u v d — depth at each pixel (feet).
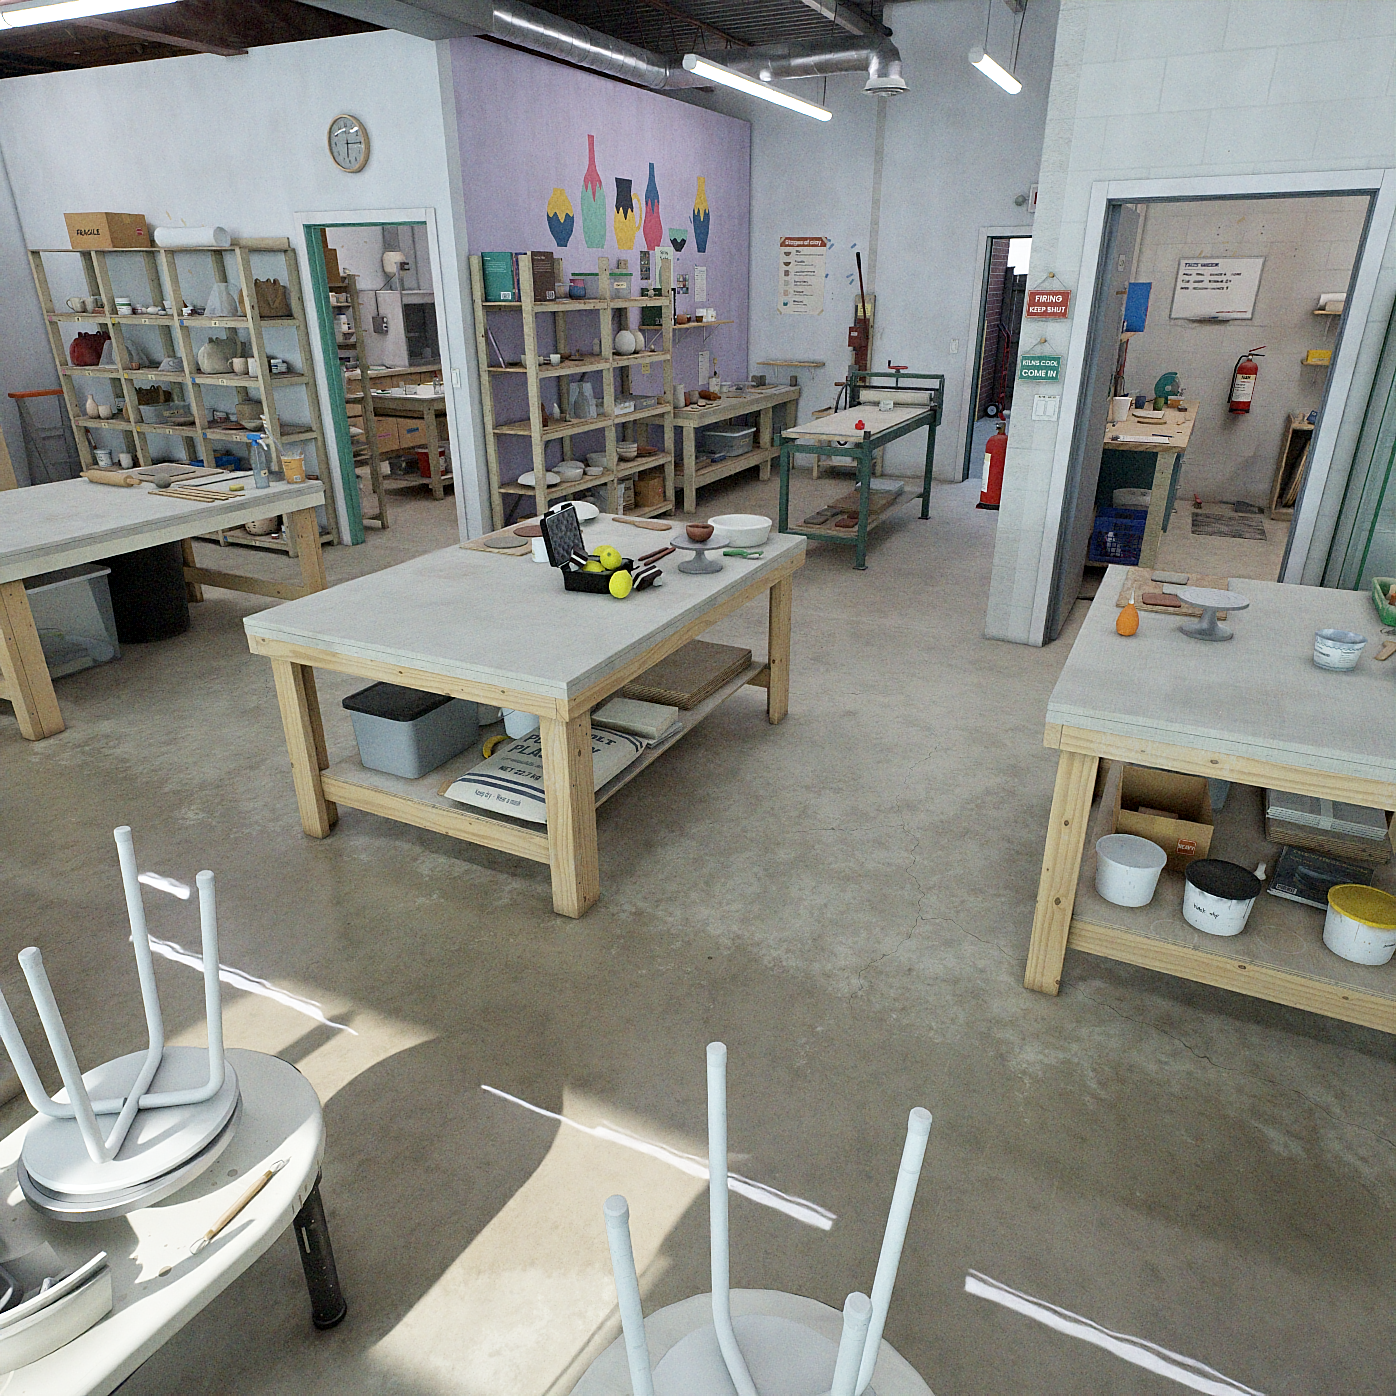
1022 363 15.374
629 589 10.725
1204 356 26.384
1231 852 9.397
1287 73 12.839
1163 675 8.145
